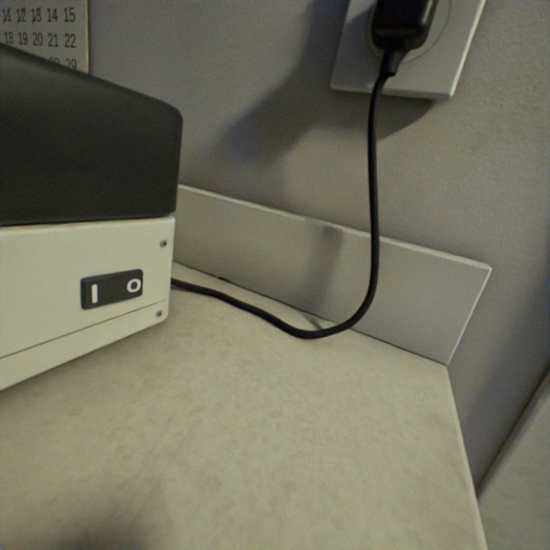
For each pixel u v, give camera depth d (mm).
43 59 101
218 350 182
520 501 219
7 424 114
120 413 128
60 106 106
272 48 234
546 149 179
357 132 222
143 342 175
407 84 193
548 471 207
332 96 223
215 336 195
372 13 192
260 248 259
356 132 222
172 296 236
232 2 240
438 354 215
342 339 223
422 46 185
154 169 148
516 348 209
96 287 138
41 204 111
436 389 187
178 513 97
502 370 216
